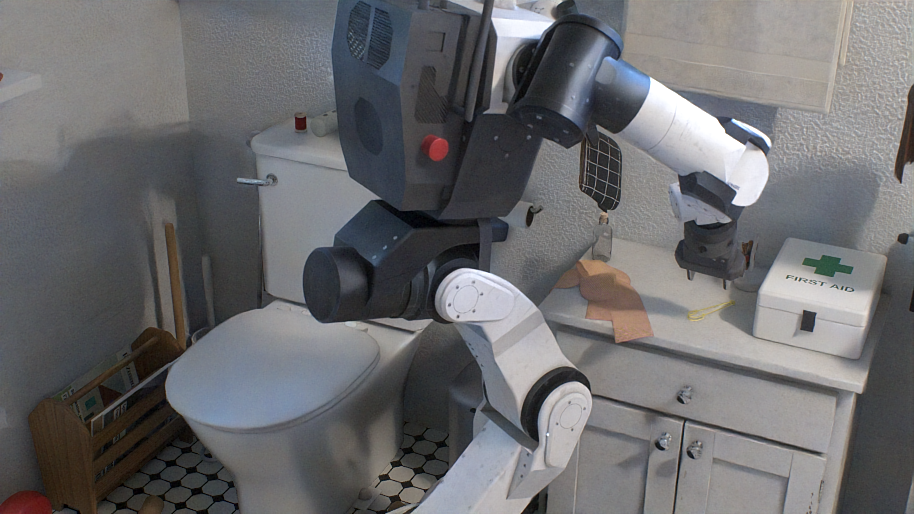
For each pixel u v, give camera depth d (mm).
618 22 2327
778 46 2121
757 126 2287
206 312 3144
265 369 2385
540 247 2611
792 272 2164
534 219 2589
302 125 2604
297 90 2731
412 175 1639
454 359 2841
